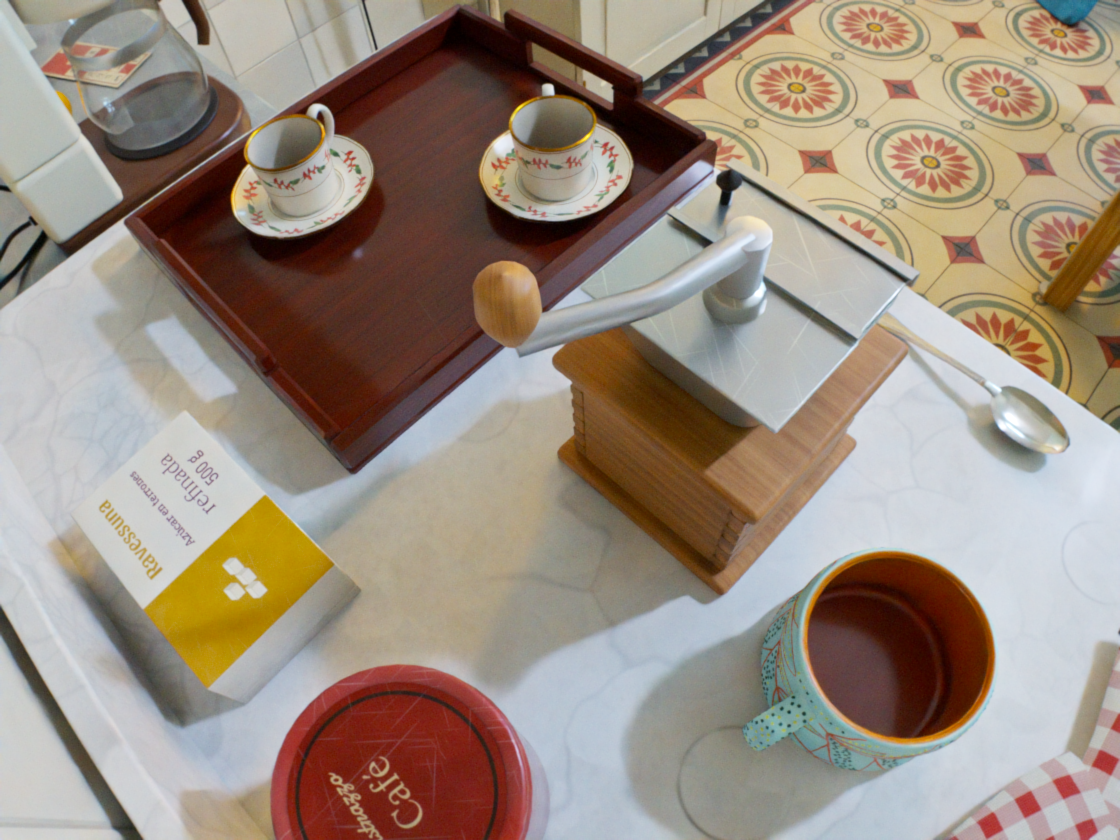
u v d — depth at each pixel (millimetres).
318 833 273
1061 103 1883
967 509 459
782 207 355
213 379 538
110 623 448
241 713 426
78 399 538
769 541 447
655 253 348
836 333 322
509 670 431
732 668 424
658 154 606
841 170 1789
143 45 667
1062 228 1675
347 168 608
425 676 300
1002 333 1545
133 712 372
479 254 566
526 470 490
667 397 374
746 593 444
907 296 537
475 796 278
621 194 562
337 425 470
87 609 430
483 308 255
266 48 1400
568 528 470
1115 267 1614
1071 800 354
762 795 390
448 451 500
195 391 534
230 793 399
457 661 435
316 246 581
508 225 578
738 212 355
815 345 320
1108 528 445
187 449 452
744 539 412
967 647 373
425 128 638
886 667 410
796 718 350
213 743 418
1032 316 1562
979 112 1875
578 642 437
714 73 1982
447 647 439
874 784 388
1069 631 418
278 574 411
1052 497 458
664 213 580
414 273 562
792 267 338
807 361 316
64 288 592
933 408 493
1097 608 423
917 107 1889
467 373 519
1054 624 420
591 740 410
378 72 659
